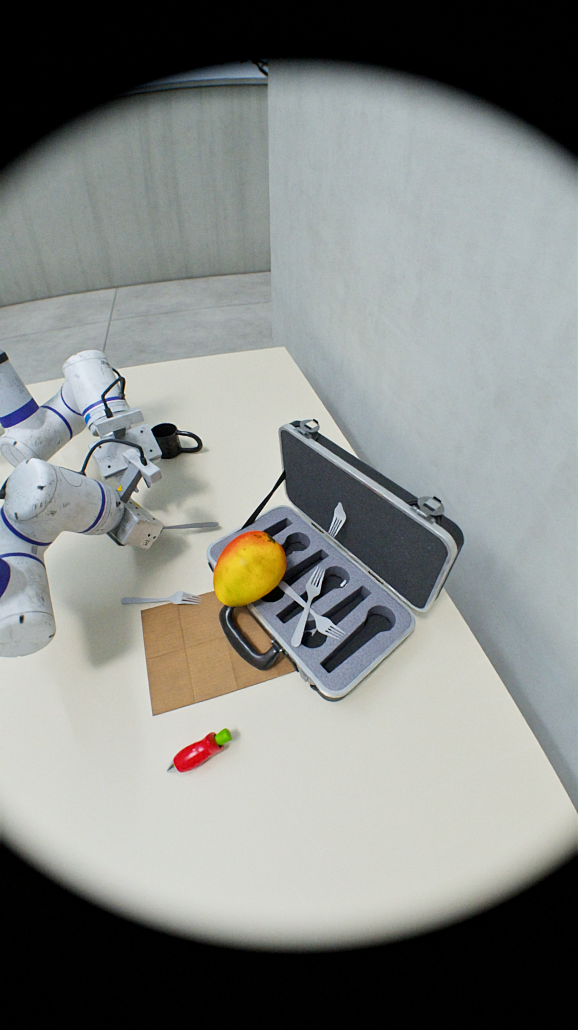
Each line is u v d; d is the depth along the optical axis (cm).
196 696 64.8
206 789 55.1
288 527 85.2
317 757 58.8
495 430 73.4
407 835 50.9
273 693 65.8
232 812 53.1
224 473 105.9
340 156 105.1
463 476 86.0
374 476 63.0
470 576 90.5
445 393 86.2
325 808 53.7
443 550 55.9
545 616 69.1
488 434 75.6
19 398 73.6
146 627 73.5
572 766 65.6
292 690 66.2
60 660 68.5
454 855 48.6
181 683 66.2
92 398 78.6
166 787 55.0
